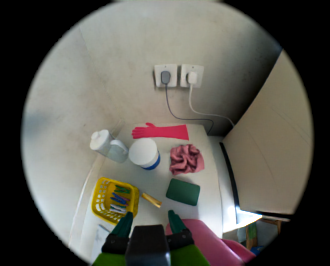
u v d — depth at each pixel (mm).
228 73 166
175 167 240
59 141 95
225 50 106
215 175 228
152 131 376
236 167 228
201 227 97
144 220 147
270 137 97
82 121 176
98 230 89
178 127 386
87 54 97
